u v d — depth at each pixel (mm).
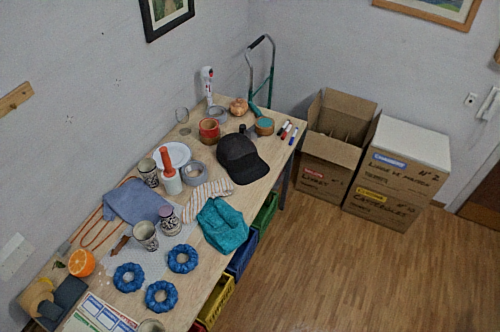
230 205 1150
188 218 1147
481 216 1950
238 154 1266
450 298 1652
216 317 1582
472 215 1987
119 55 1031
